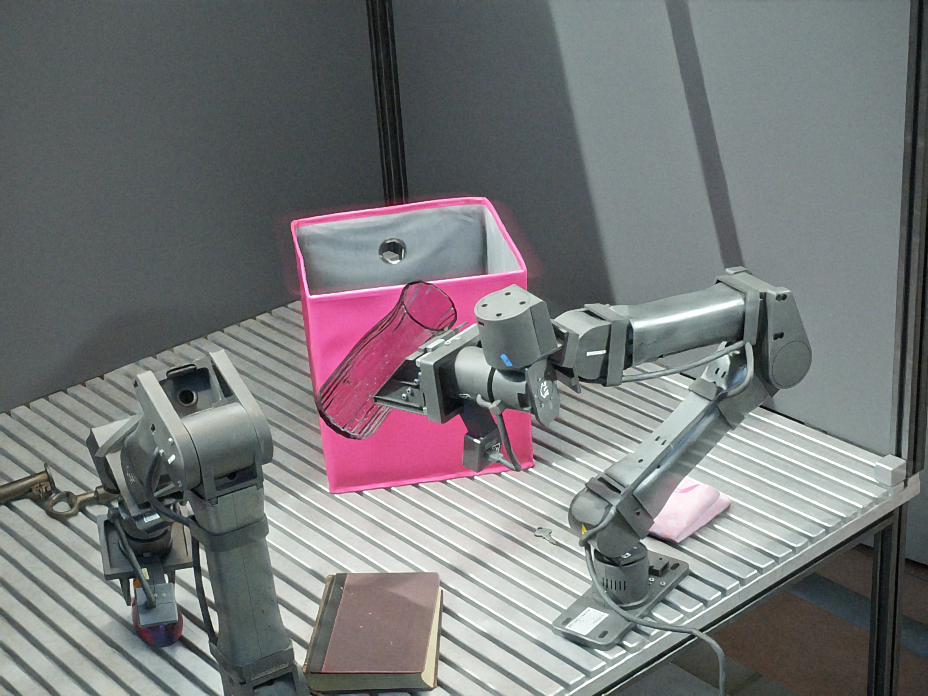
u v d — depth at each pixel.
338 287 2.351
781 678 2.966
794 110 2.103
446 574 1.998
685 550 2.016
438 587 1.924
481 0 2.497
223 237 2.623
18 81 2.324
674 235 2.344
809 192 2.128
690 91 2.230
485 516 2.110
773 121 2.136
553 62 2.419
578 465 2.209
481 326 1.687
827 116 2.066
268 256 2.691
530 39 2.441
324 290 2.348
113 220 2.486
